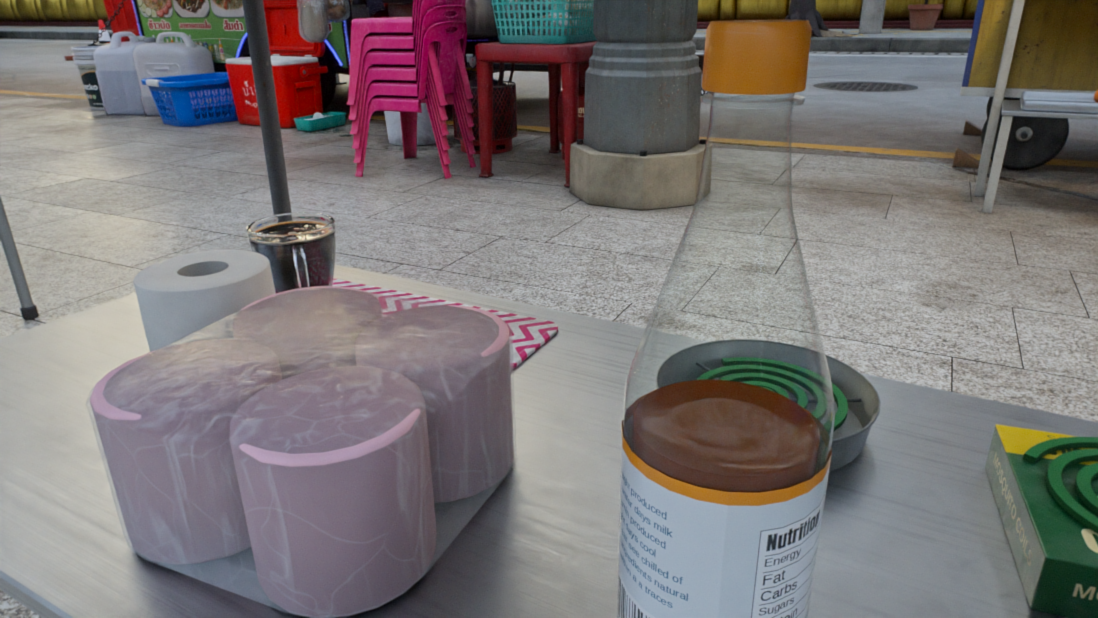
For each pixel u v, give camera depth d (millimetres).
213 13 4289
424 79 2555
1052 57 2442
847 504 456
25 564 419
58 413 574
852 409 552
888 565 407
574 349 665
